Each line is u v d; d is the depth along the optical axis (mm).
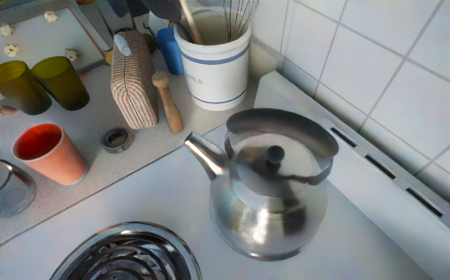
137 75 443
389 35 320
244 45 459
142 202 441
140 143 518
